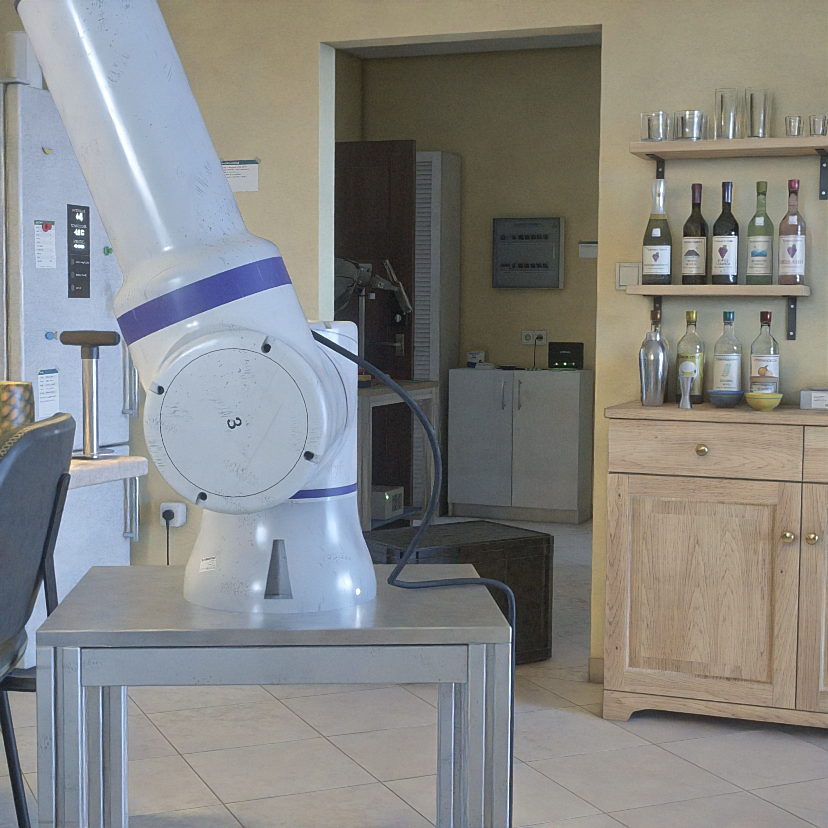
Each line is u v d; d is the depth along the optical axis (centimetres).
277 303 121.8
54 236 445.8
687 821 325.4
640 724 401.8
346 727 396.3
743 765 366.2
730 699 393.1
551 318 804.3
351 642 131.6
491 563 458.4
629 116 430.4
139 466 255.4
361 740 384.5
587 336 797.5
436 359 795.2
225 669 131.1
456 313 819.0
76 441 461.0
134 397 482.9
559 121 795.0
